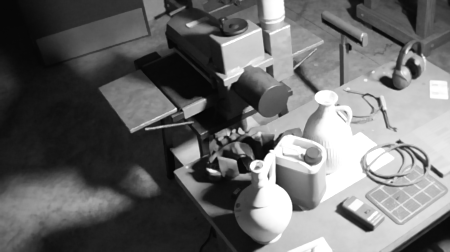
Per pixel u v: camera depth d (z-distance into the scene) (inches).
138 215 120.04
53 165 136.05
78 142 141.65
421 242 93.14
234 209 66.59
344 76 125.71
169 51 169.22
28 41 187.28
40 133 146.65
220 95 96.17
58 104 155.78
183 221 117.21
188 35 99.32
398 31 151.22
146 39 176.64
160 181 127.18
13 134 147.92
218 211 73.26
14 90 164.69
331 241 67.17
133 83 102.64
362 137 80.37
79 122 148.04
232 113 95.41
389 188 72.18
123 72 163.74
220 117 98.69
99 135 142.70
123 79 104.10
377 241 66.18
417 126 80.64
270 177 67.42
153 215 119.52
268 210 63.59
